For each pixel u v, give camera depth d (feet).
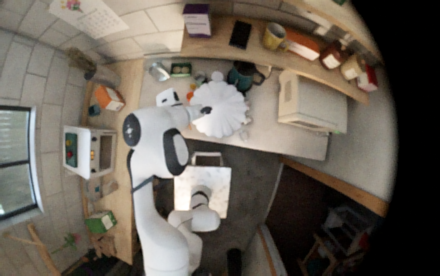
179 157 0.980
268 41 1.142
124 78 3.517
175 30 2.030
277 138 2.474
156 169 0.996
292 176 4.674
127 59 3.421
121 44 2.597
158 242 0.802
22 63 1.596
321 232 3.838
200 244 1.509
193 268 0.994
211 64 2.809
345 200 3.295
